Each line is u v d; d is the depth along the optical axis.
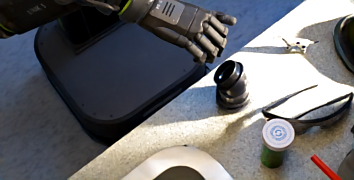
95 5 0.778
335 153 0.951
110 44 1.818
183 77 1.755
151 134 0.983
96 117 1.714
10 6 0.871
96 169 0.962
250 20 2.117
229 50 2.068
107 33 1.828
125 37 1.825
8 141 1.966
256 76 1.019
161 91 1.739
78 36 1.766
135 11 0.792
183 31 0.804
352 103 0.987
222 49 0.839
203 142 0.972
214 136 0.975
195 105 1.001
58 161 1.926
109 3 0.795
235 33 2.097
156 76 1.761
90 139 1.953
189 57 1.782
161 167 0.954
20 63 2.093
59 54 1.812
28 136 1.970
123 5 0.796
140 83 1.754
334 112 0.934
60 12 0.847
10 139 1.969
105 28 1.820
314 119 0.927
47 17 0.866
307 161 0.948
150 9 0.806
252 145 0.965
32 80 2.061
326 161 0.946
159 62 1.781
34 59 2.097
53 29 1.853
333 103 0.967
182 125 0.987
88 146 1.942
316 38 1.044
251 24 2.109
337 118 0.962
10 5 0.869
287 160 0.950
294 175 0.939
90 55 1.805
